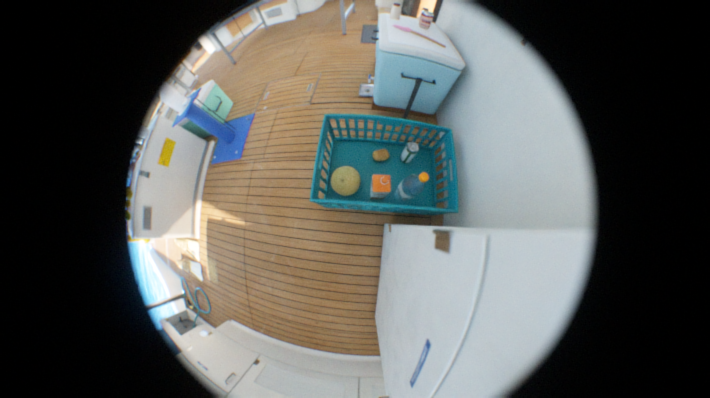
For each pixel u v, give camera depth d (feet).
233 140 2.617
